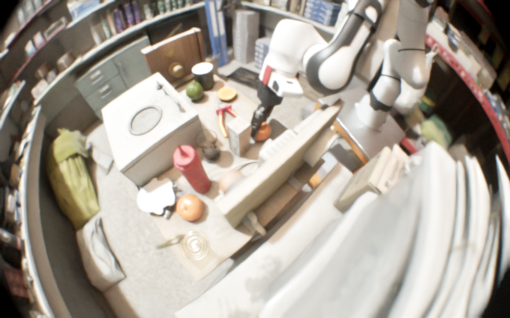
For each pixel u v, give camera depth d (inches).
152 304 30.51
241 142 18.15
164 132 15.76
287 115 64.45
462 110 29.96
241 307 11.25
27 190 13.83
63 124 46.71
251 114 23.96
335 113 13.03
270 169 10.03
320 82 11.48
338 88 11.55
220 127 21.85
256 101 67.68
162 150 16.56
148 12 41.46
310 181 42.79
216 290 11.98
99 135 57.91
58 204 33.92
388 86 18.92
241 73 76.65
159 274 35.64
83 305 17.38
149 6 39.79
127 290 31.17
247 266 13.27
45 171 32.65
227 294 11.85
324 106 14.76
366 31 8.50
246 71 77.90
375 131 25.37
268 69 14.54
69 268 22.64
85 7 21.08
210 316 10.58
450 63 16.64
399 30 11.91
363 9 7.45
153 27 52.07
